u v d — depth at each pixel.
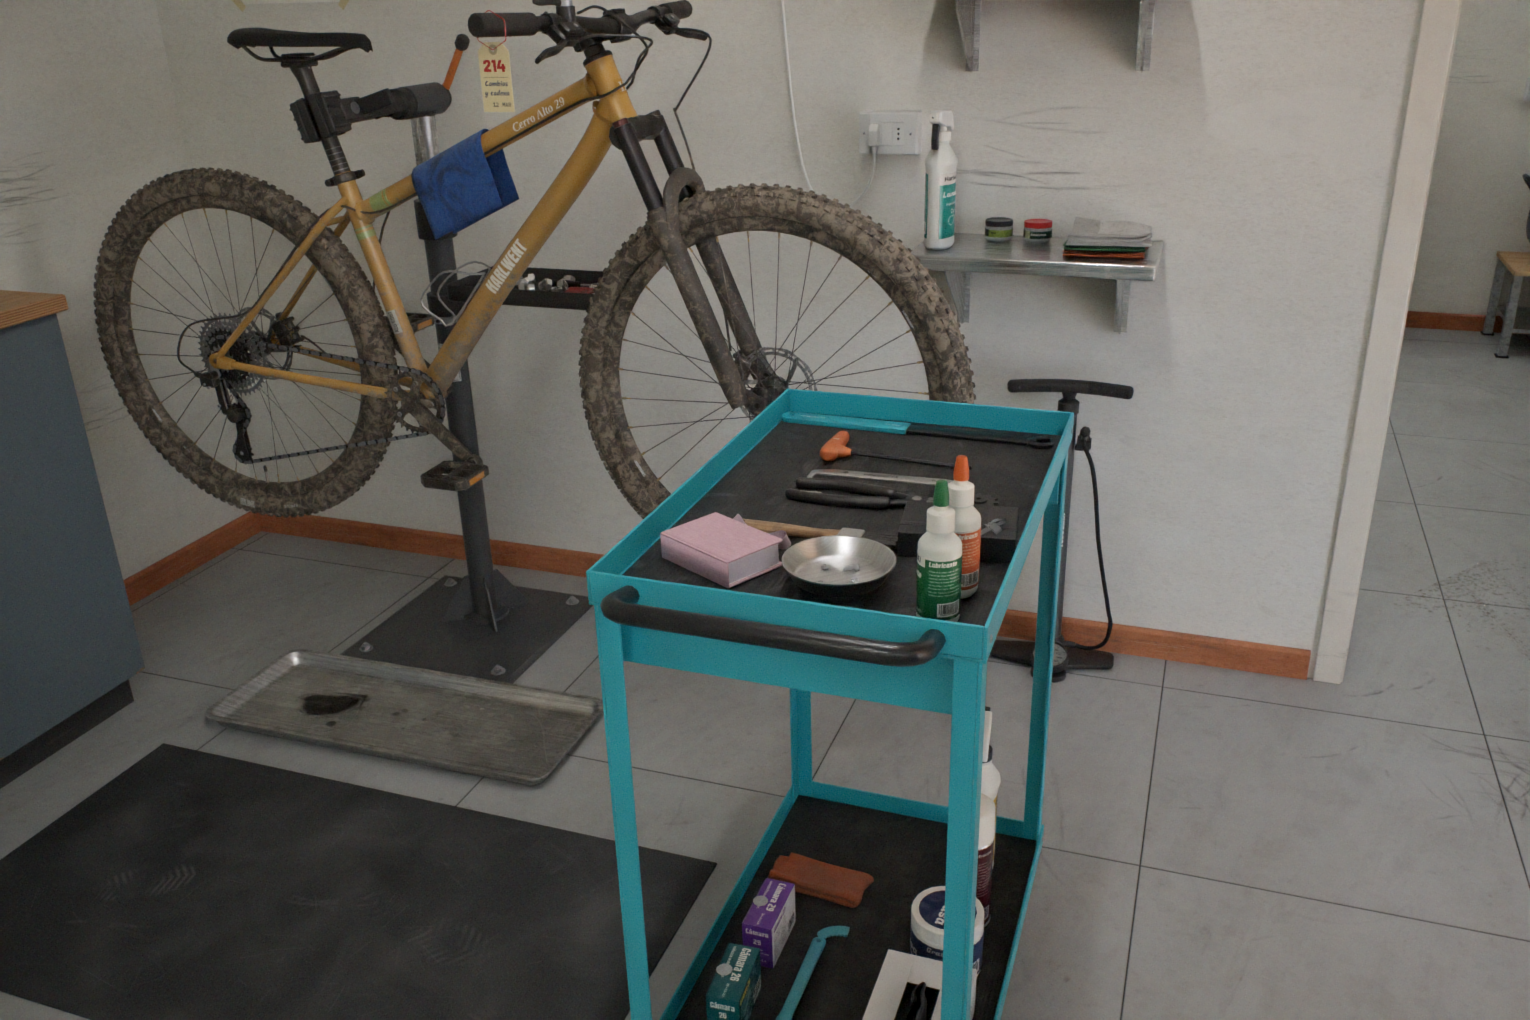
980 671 1.189
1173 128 2.366
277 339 2.621
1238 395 2.509
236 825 2.291
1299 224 2.354
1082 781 2.357
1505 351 4.776
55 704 2.451
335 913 2.066
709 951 1.792
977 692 1.199
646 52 1.995
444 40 2.806
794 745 2.075
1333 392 2.446
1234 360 2.486
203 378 2.513
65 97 2.822
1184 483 2.613
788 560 1.320
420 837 2.245
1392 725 2.504
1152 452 2.611
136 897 2.115
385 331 2.432
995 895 1.885
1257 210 2.369
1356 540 2.525
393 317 2.390
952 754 1.235
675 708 2.631
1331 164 2.298
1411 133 2.226
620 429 2.316
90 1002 1.897
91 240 2.927
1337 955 1.928
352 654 2.863
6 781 2.434
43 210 2.800
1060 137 2.440
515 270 2.260
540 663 2.819
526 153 2.842
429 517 3.339
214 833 2.271
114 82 2.940
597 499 3.133
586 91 2.087
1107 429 2.625
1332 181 2.308
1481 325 5.121
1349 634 2.614
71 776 2.457
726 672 1.331
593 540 3.184
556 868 2.157
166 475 3.217
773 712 2.607
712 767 2.430
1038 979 1.898
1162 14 2.300
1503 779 2.330
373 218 2.336
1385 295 2.339
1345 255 2.347
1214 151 2.356
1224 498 2.596
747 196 2.052
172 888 2.134
